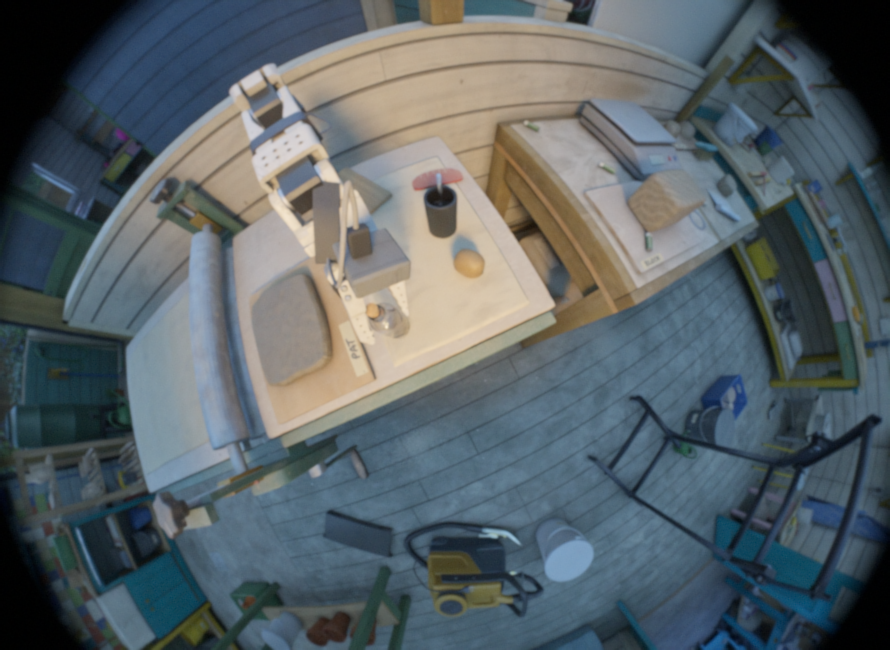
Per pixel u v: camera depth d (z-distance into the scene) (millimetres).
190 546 941
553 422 1100
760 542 510
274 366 274
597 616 870
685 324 1164
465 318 311
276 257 338
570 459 1068
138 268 269
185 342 318
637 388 1113
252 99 94
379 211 343
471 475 1068
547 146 429
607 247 386
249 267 337
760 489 371
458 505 1044
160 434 288
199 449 287
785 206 551
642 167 375
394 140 412
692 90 331
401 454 1089
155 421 292
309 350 277
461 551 893
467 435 1100
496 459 1078
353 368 295
